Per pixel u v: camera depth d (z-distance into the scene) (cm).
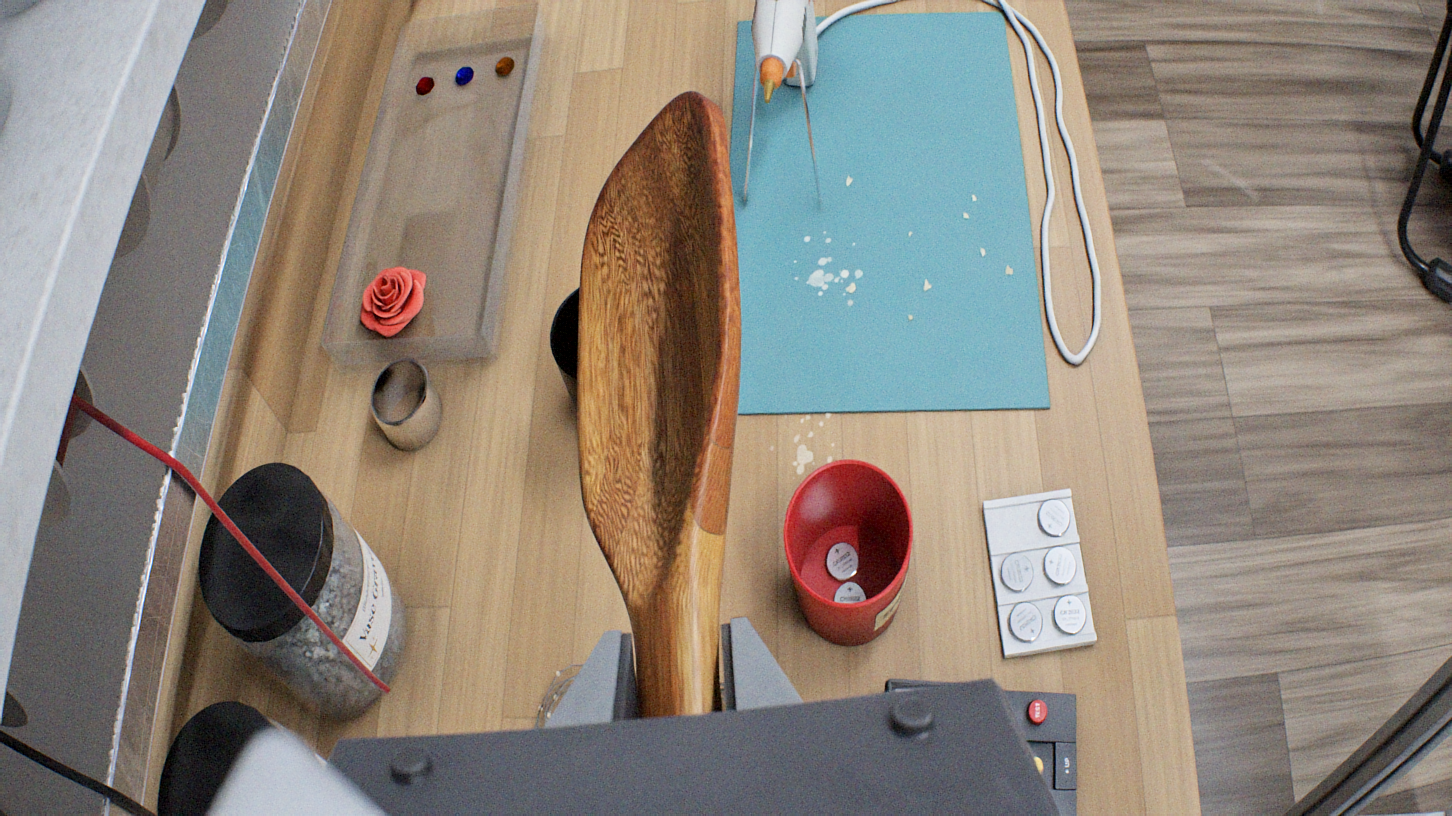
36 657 44.3
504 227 75.8
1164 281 171.6
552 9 85.8
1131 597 58.4
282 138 42.4
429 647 62.2
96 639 49.7
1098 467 62.2
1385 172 176.5
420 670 61.6
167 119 38.5
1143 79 191.8
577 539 64.3
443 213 77.3
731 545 62.9
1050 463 62.7
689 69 80.6
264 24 69.7
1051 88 75.8
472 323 72.4
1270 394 159.9
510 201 76.9
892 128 75.3
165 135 38.6
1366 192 175.0
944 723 13.7
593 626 61.7
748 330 69.2
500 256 74.7
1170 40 195.7
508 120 80.6
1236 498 153.1
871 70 78.1
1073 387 64.8
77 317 22.3
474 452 67.8
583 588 62.8
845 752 13.4
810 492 58.3
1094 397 64.3
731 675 19.0
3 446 19.4
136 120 24.7
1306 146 181.0
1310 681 139.1
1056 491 61.2
